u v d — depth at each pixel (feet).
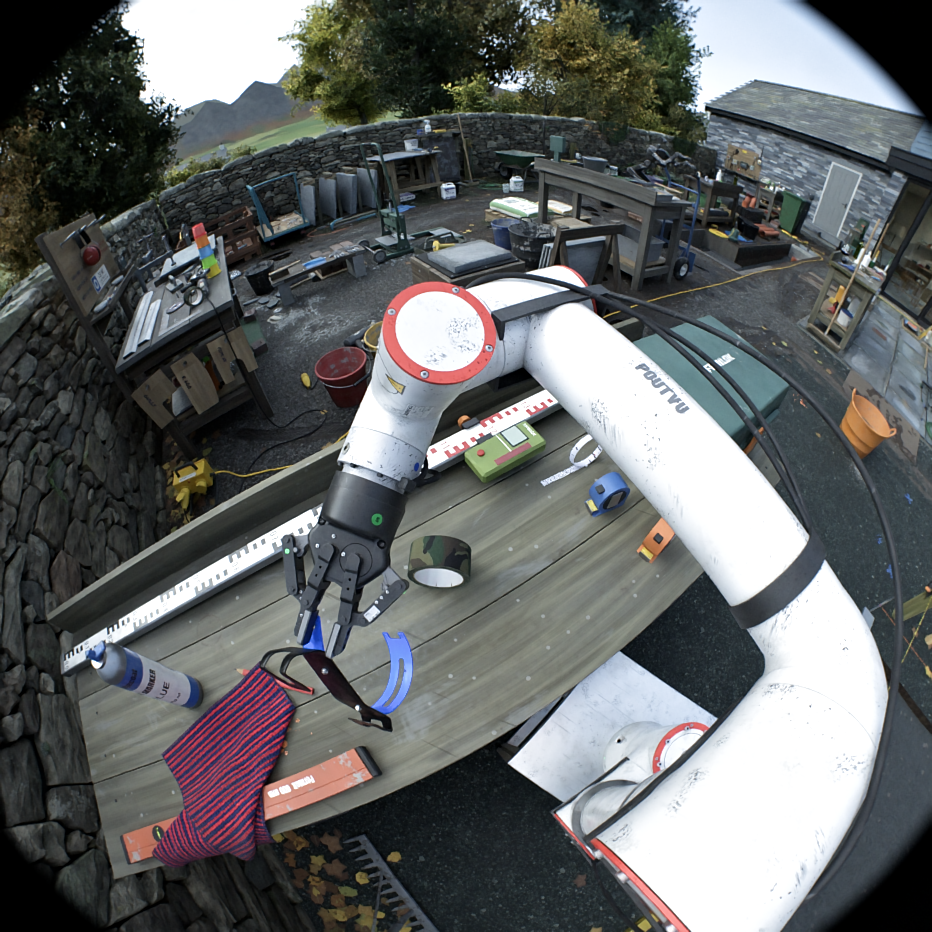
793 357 8.012
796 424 6.466
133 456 5.362
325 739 1.687
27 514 2.231
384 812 3.224
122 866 0.942
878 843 1.802
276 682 1.841
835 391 7.218
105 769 1.308
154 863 1.010
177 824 1.142
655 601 2.083
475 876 2.688
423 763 1.624
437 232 12.161
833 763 0.310
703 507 0.704
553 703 3.624
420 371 0.836
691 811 0.385
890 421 6.495
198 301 4.995
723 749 0.475
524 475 2.667
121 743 1.452
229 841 1.172
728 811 0.344
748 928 0.195
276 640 2.025
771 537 0.613
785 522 0.616
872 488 0.466
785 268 12.849
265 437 6.699
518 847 2.906
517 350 0.978
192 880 1.573
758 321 9.035
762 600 0.605
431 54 22.582
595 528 2.402
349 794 1.499
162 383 5.023
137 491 5.153
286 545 1.178
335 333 8.593
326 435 6.629
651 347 2.260
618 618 2.046
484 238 11.951
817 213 20.496
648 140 21.934
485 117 16.517
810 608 0.535
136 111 33.314
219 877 1.825
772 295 10.431
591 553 2.303
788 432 6.329
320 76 67.815
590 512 2.453
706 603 4.537
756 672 3.814
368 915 2.294
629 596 2.119
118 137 36.875
